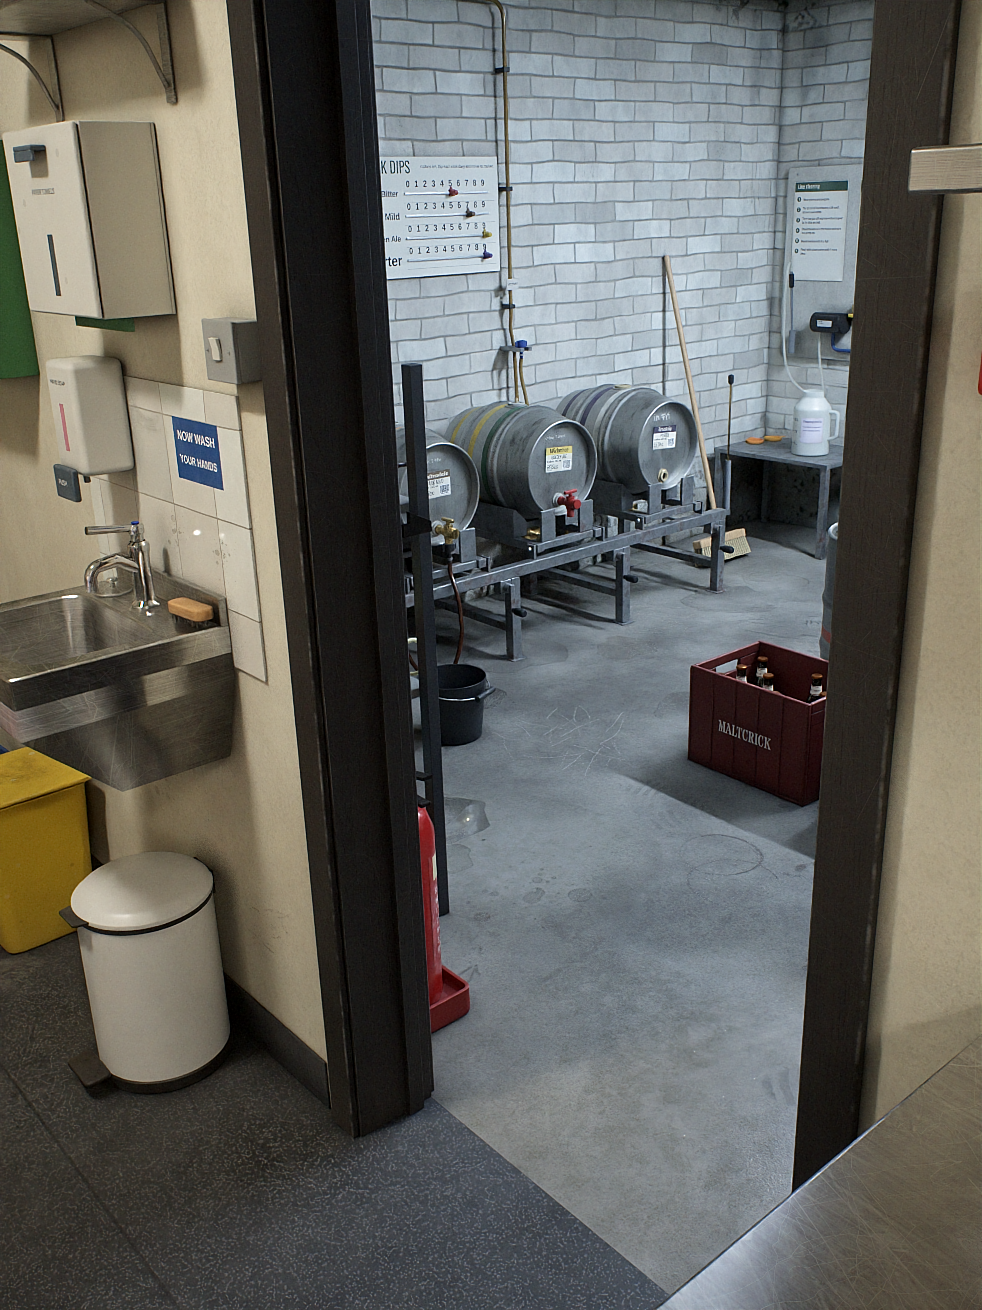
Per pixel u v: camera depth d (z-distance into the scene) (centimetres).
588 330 498.6
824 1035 118.0
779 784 321.1
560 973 251.8
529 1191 196.4
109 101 185.5
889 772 105.6
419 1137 208.6
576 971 252.3
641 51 480.1
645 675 408.6
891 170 90.8
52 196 179.4
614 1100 215.7
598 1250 184.9
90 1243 189.2
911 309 92.3
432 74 420.9
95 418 202.8
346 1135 209.6
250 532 184.5
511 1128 209.9
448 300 449.0
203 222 173.0
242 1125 212.7
